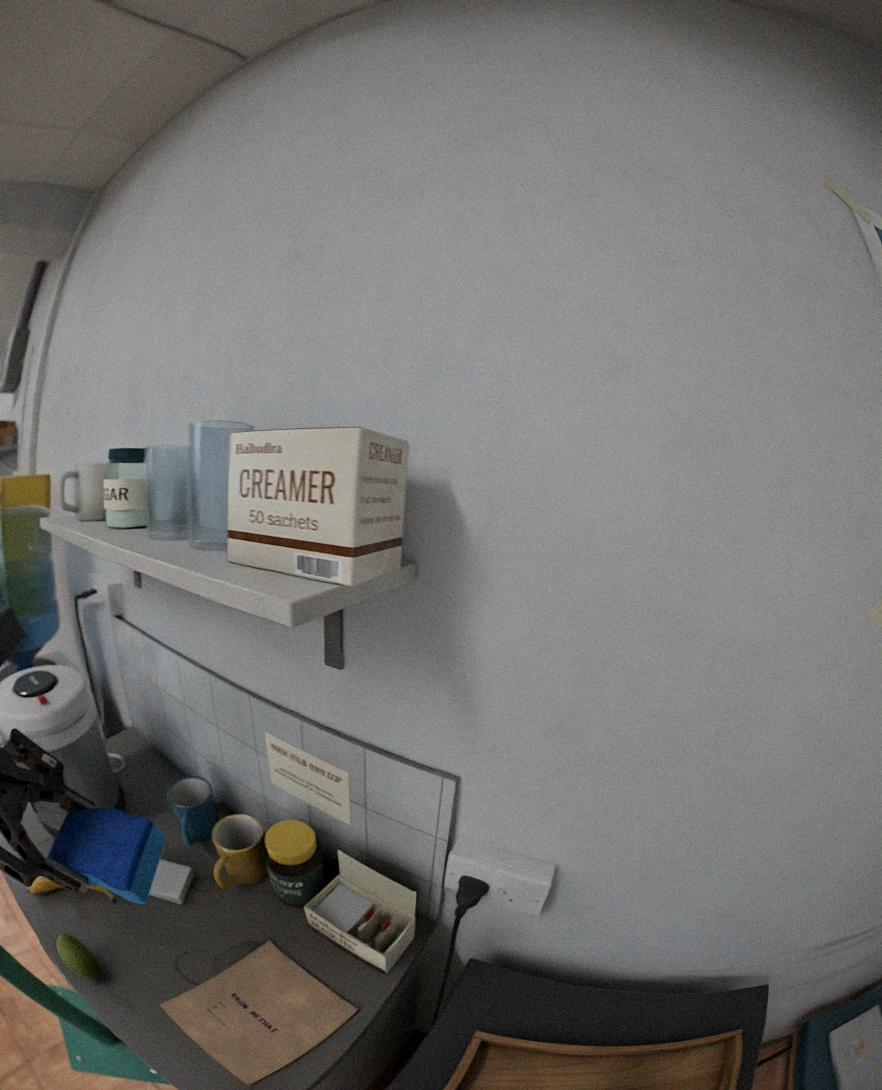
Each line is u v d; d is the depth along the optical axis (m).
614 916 0.345
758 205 0.198
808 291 0.202
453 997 0.314
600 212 0.264
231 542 0.306
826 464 0.226
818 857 0.237
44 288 1.076
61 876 0.135
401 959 0.374
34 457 0.984
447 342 0.341
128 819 0.204
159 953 0.275
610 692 0.325
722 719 0.286
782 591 0.255
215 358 0.473
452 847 0.421
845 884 0.210
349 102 0.333
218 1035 0.177
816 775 0.246
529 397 0.320
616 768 0.330
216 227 0.456
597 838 0.345
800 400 0.228
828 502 0.230
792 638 0.254
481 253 0.314
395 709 0.420
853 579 0.225
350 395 0.390
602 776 0.336
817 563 0.240
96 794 0.443
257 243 0.422
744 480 0.259
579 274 0.284
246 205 0.426
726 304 0.239
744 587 0.269
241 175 0.427
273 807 0.539
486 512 0.350
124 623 0.671
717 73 0.127
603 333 0.286
